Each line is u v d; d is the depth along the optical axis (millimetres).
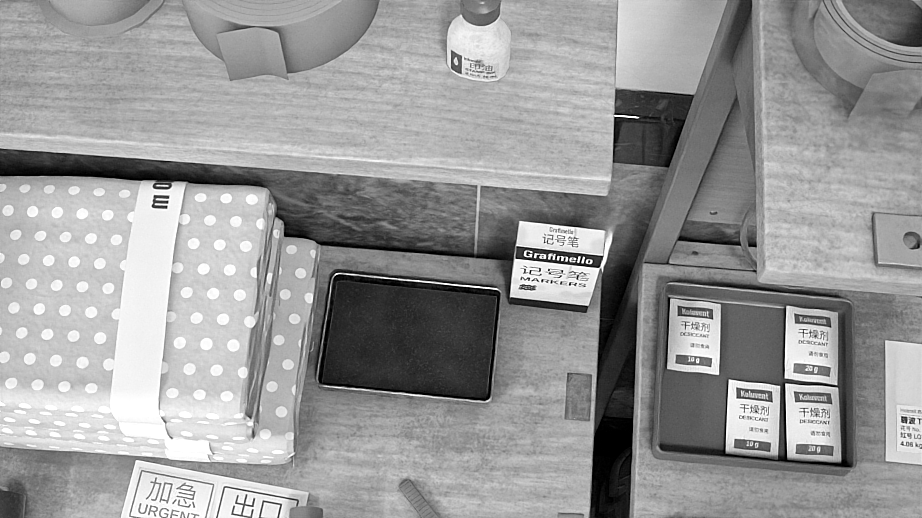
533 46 713
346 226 1248
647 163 1050
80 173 1184
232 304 1020
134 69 704
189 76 702
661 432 1093
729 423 1091
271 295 1110
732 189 1040
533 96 700
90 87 698
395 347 1199
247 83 701
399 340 1202
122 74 702
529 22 720
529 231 1100
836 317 1133
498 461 1165
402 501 1148
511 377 1198
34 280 1025
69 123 689
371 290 1223
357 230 1255
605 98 700
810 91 681
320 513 1108
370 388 1183
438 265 1244
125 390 986
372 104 696
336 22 678
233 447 1077
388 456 1165
